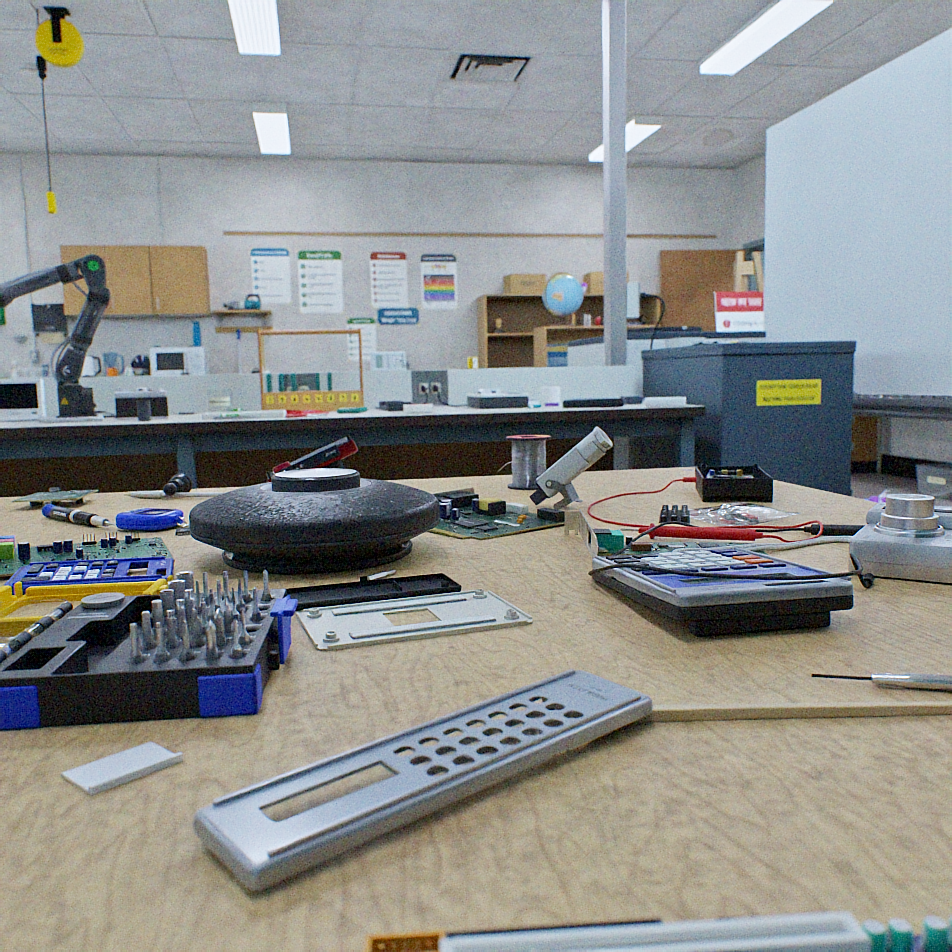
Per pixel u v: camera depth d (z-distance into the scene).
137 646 0.343
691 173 9.099
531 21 5.209
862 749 0.296
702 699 0.344
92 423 2.195
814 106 2.964
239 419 2.222
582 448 0.815
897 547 0.526
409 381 2.813
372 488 0.617
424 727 0.293
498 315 8.872
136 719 0.334
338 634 0.438
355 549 0.574
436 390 2.798
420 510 0.601
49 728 0.330
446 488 1.006
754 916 0.207
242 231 8.334
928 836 0.240
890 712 0.323
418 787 0.252
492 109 6.921
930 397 2.479
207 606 0.425
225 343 8.425
